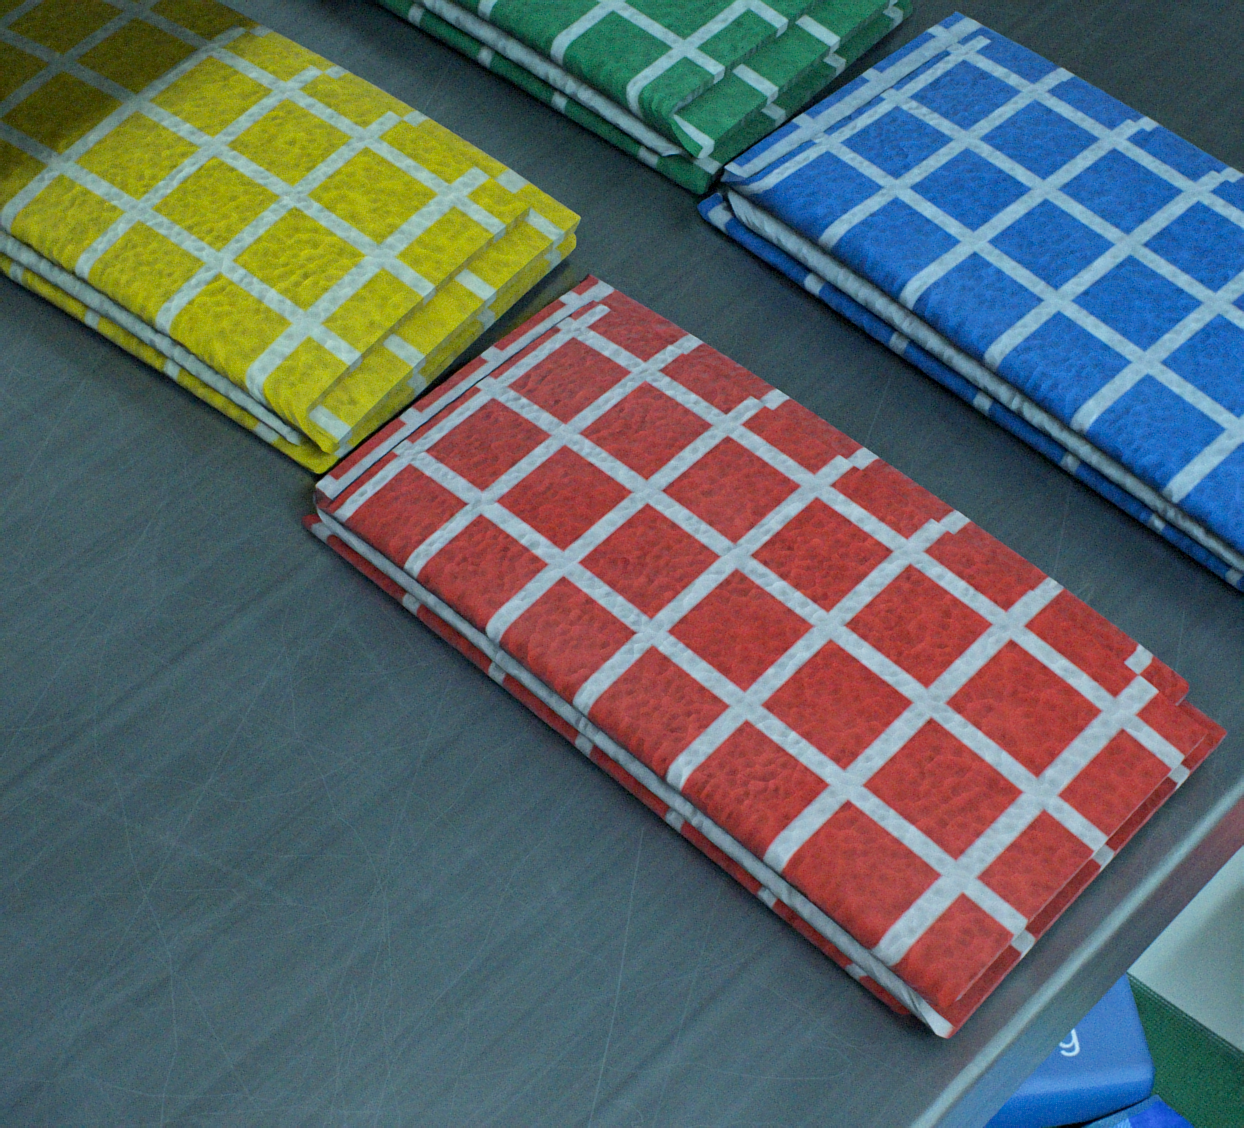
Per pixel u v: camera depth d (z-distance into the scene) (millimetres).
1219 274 462
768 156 491
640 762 395
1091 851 383
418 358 457
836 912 375
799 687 398
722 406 439
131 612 435
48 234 469
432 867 400
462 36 529
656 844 403
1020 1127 791
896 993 376
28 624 433
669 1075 376
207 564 442
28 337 479
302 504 451
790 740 392
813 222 472
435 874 399
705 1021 382
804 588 411
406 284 462
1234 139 514
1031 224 471
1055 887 378
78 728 418
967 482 453
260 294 459
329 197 473
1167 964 845
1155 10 541
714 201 496
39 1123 371
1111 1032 789
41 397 468
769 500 423
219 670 426
